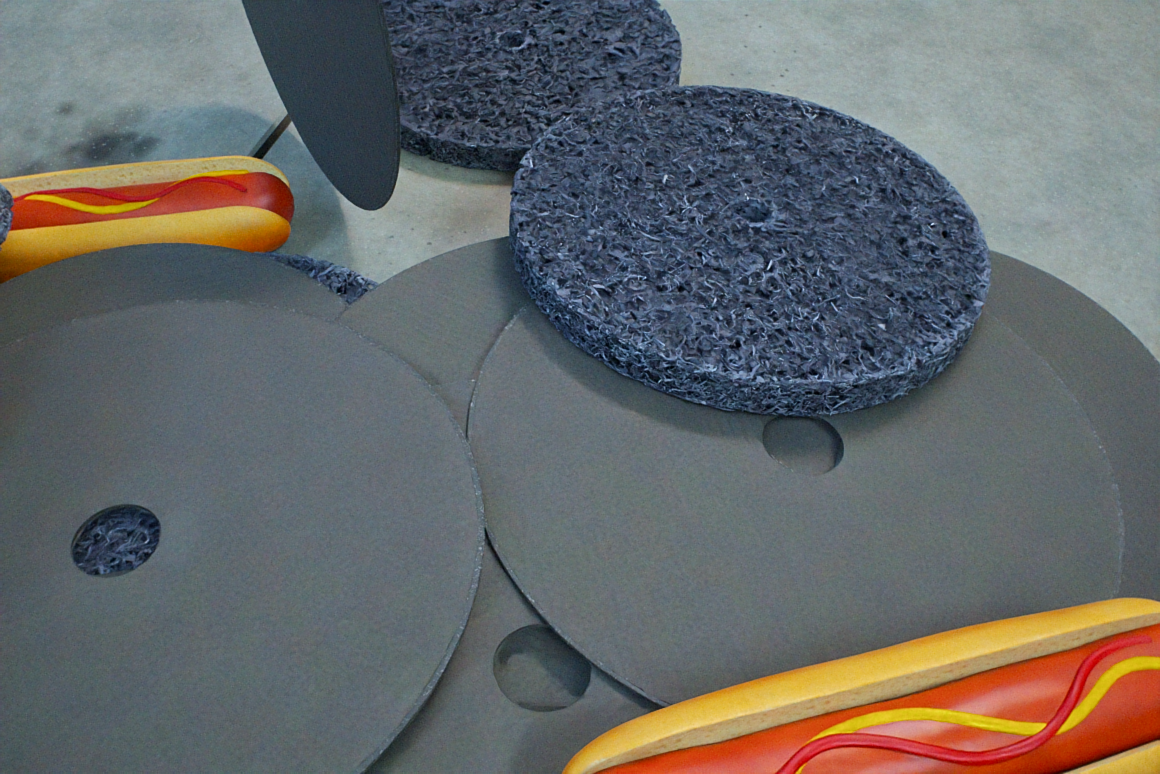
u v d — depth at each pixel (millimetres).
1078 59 512
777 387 292
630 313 309
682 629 256
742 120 388
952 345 309
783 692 215
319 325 314
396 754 232
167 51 493
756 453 293
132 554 272
